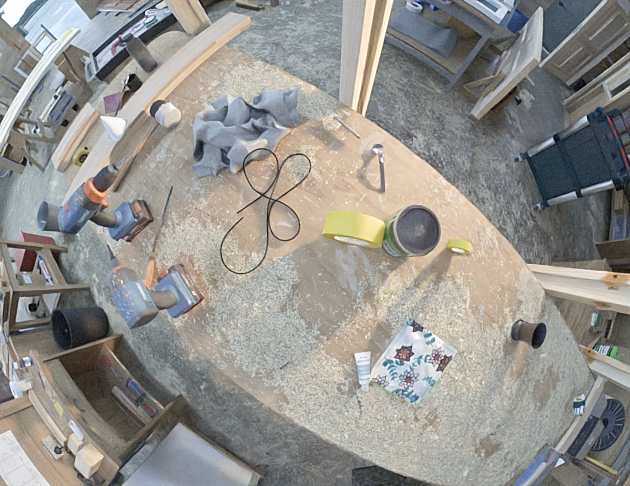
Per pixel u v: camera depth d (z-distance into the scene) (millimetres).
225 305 573
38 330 986
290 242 585
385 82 1572
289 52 1603
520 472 489
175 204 596
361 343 564
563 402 519
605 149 603
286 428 1364
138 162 609
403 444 532
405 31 1376
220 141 541
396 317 567
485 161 1516
